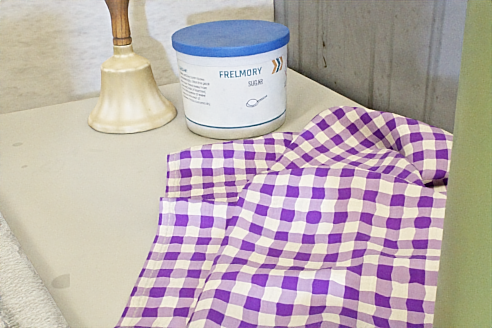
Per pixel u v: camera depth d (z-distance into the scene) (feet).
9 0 1.831
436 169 1.223
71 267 1.055
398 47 1.592
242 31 1.581
